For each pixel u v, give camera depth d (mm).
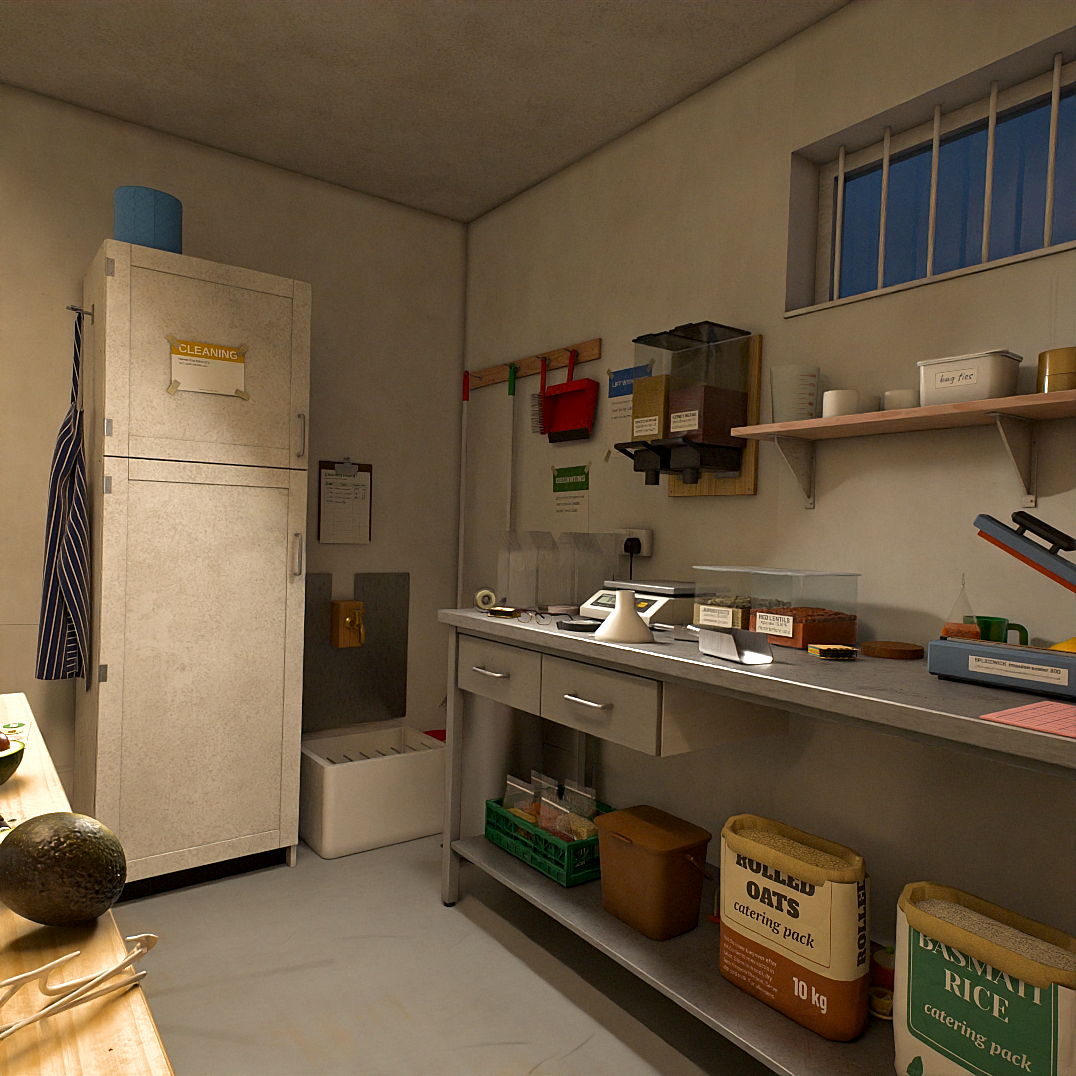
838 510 2026
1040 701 1284
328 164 2993
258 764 2557
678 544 2471
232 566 2490
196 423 2417
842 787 2008
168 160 2811
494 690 2220
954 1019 1317
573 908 1996
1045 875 1642
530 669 2083
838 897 1501
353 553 3256
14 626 2580
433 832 2944
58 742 2662
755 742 2225
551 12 2087
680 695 1747
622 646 1744
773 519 2185
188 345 2393
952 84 1834
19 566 2583
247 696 2530
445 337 3482
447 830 2397
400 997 1943
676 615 2088
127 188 2371
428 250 3421
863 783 1962
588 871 2136
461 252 3518
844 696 1303
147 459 2353
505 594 3153
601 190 2795
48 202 2606
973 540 1760
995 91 1816
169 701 2395
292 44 2261
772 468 2191
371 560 3304
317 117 2654
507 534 3150
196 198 2867
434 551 3479
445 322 3480
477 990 1979
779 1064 1443
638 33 2164
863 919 1520
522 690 2111
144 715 2356
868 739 1953
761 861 1597
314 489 3151
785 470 2156
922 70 1875
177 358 2376
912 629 1867
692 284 2441
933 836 1824
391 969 2061
